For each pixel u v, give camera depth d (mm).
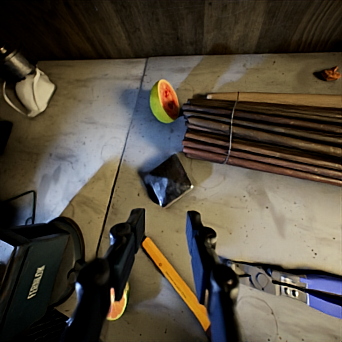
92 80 404
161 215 270
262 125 173
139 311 243
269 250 220
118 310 223
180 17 275
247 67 297
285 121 167
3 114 466
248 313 209
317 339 187
